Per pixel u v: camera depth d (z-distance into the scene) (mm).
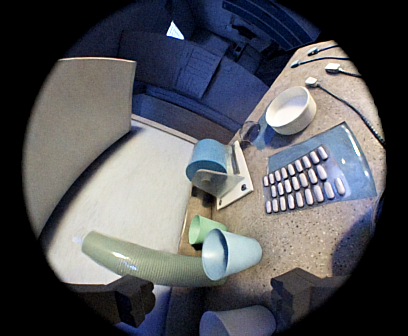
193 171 241
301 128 113
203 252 127
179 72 1099
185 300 116
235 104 1415
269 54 1504
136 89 959
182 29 1387
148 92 1174
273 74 1485
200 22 1386
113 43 515
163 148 434
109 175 243
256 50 1894
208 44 2096
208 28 1648
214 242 139
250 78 1072
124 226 189
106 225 164
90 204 166
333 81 51
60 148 96
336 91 51
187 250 207
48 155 68
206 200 337
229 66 991
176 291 126
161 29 953
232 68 1011
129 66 178
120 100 236
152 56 887
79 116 121
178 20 991
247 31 1160
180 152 469
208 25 1473
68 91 65
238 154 284
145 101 1238
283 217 106
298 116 100
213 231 134
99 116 185
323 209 61
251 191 190
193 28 1657
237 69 1010
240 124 1662
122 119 298
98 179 215
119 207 210
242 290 88
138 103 1402
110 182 234
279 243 92
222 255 128
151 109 1339
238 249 92
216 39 1923
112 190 225
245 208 186
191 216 276
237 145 310
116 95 207
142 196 264
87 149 185
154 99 1223
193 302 117
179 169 400
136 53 804
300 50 100
